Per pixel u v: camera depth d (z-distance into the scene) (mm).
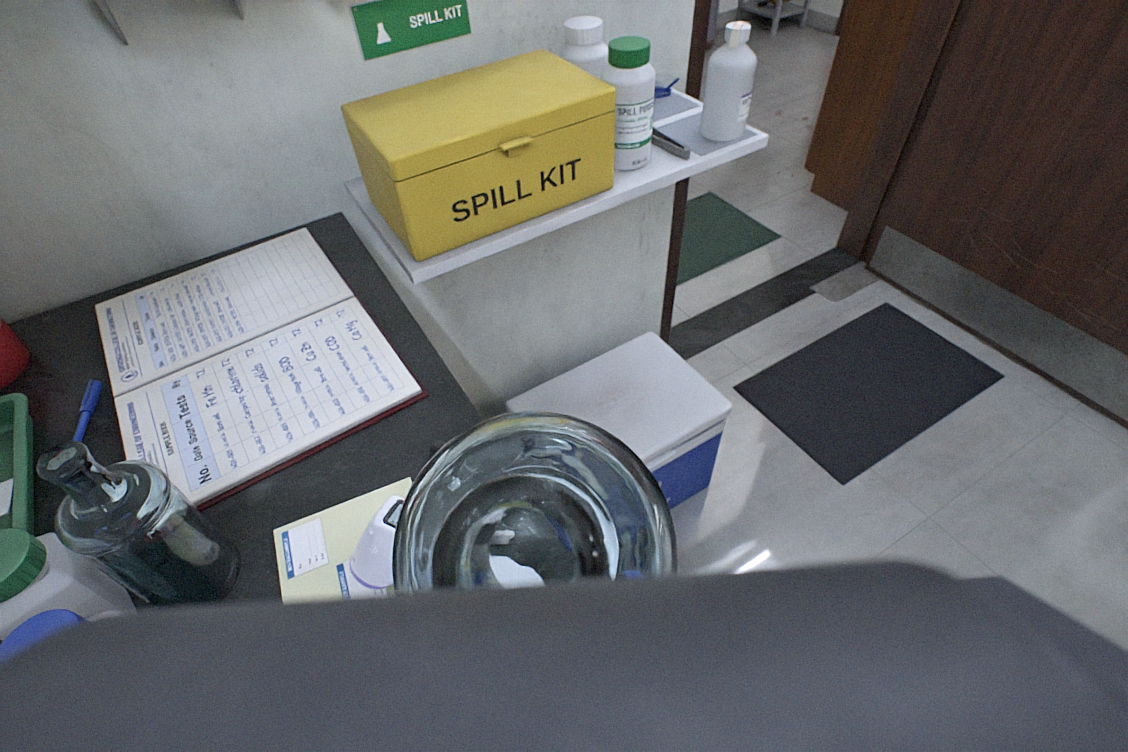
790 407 1754
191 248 916
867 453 1631
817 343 1926
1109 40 1341
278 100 854
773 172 2673
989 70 1568
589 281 1440
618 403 1378
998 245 1728
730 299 2104
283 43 814
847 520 1504
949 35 1651
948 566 1409
